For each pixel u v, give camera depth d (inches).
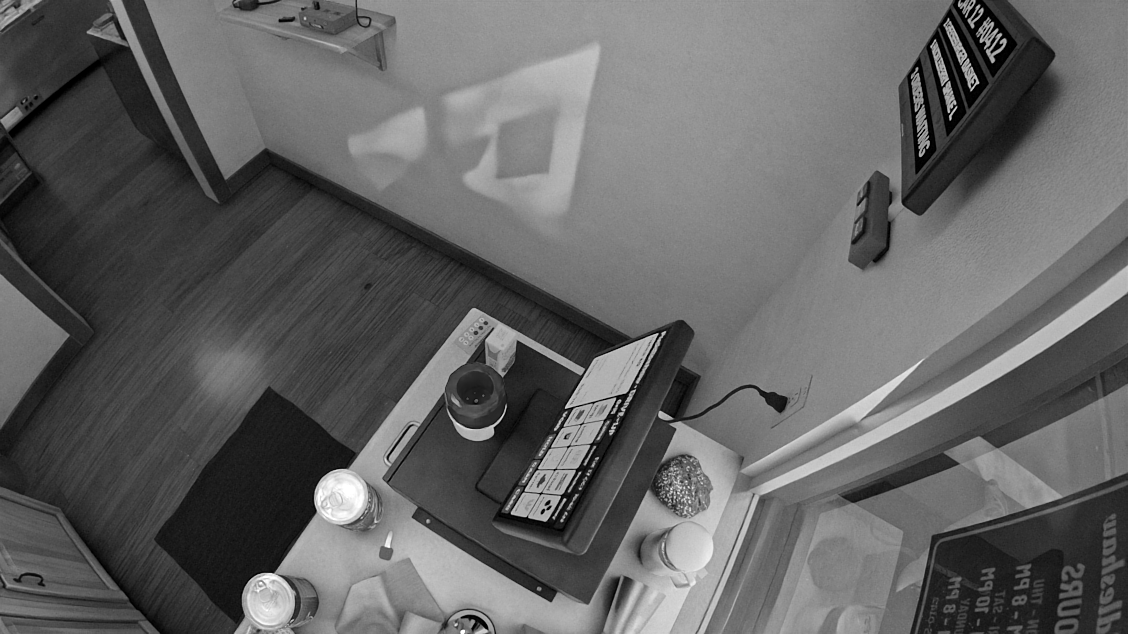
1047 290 12.40
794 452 29.36
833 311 32.60
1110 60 9.33
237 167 86.72
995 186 16.84
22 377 56.30
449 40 49.42
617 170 53.76
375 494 29.04
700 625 29.26
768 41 33.94
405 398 34.72
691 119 43.85
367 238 86.79
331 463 66.37
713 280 59.58
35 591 30.68
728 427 45.11
